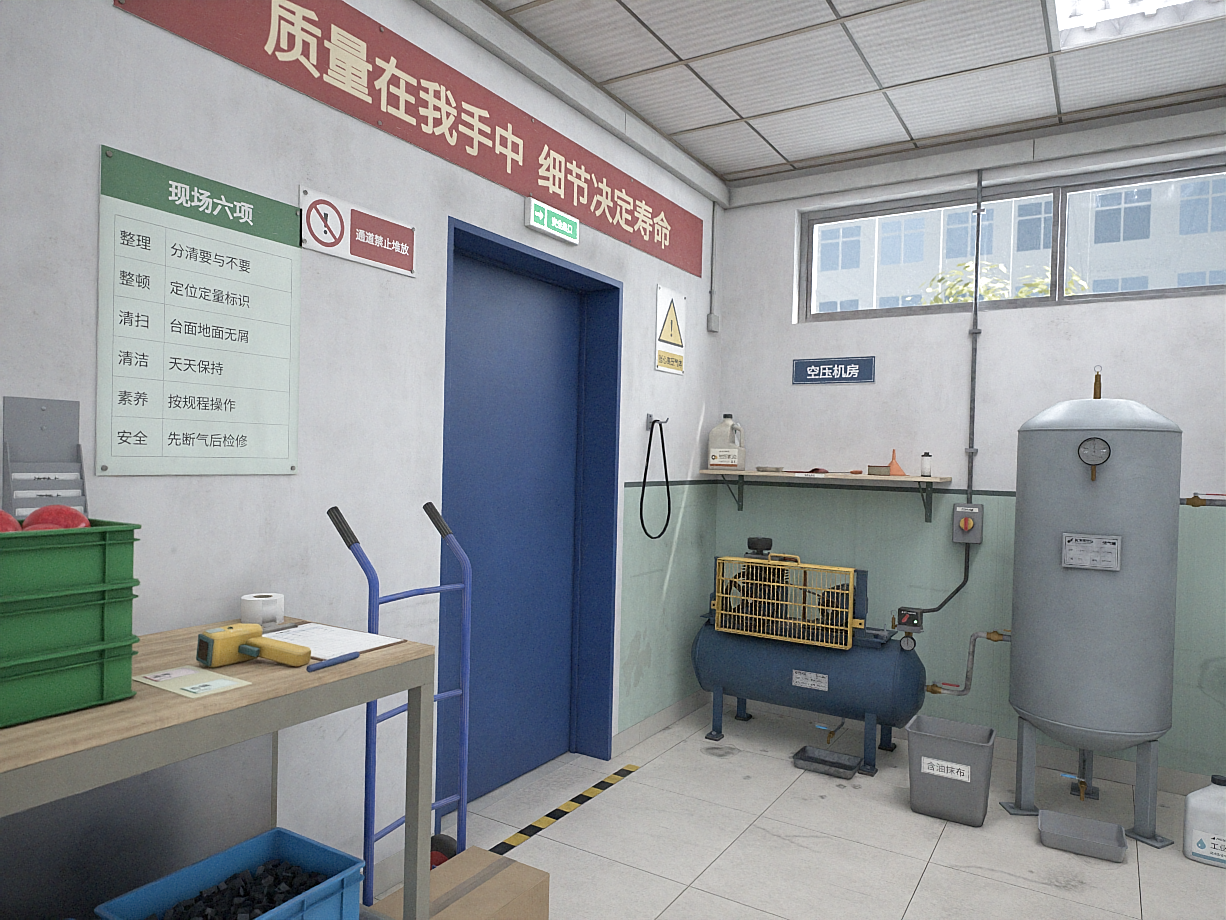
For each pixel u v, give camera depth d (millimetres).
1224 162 3321
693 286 4106
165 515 1843
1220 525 3256
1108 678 2862
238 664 1557
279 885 1678
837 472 3972
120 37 1730
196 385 1890
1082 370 3511
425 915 1746
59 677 1238
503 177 2808
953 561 3787
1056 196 3651
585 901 2418
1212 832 2728
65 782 1131
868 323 3995
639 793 3203
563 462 3520
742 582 3917
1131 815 3115
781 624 3797
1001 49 2927
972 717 3744
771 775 3420
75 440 1676
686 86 3286
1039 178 3663
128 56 1745
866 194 4000
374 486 2364
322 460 2206
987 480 3710
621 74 3196
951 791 3010
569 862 2647
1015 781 3422
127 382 1758
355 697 1565
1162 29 2762
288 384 2101
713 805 3110
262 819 1998
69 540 1245
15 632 1187
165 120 1817
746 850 2759
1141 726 2854
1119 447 2847
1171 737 3342
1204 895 2541
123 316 1747
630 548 3643
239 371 1982
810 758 3615
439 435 2587
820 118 3556
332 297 2218
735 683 3809
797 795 3222
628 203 3527
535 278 3299
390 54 2359
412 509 2496
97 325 1706
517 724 3299
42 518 1321
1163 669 2879
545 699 3459
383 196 2361
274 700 1412
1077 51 2932
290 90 2087
